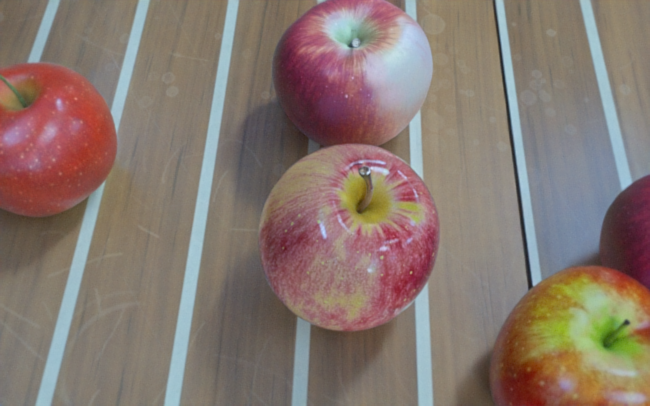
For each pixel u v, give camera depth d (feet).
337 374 1.075
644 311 0.923
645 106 1.369
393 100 1.136
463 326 1.121
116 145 1.179
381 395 1.059
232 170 1.271
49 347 1.089
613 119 1.351
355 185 0.978
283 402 1.051
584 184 1.270
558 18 1.494
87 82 1.156
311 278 0.945
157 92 1.365
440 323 1.123
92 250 1.180
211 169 1.272
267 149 1.298
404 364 1.086
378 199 0.986
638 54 1.442
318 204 0.946
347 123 1.159
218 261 1.174
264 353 1.091
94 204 1.228
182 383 1.063
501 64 1.439
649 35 1.472
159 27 1.458
